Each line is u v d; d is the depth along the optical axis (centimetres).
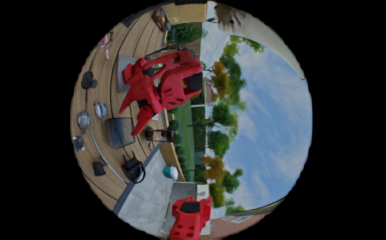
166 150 150.9
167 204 81.2
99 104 5.2
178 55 13.6
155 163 120.8
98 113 5.2
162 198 81.9
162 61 13.0
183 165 196.5
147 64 11.0
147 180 74.9
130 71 13.4
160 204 60.7
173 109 138.8
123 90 13.8
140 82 6.8
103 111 6.9
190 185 164.7
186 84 12.2
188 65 7.1
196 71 7.2
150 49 21.3
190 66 7.1
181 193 130.7
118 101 13.2
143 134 27.4
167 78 6.8
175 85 8.0
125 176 9.7
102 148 5.5
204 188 181.3
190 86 9.8
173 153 151.8
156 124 41.1
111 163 6.8
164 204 71.6
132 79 12.8
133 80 13.3
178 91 9.0
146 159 25.3
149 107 7.9
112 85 9.0
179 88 8.6
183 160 180.7
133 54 12.4
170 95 8.5
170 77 6.8
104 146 6.4
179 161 180.3
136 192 36.0
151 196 57.7
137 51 13.2
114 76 8.5
